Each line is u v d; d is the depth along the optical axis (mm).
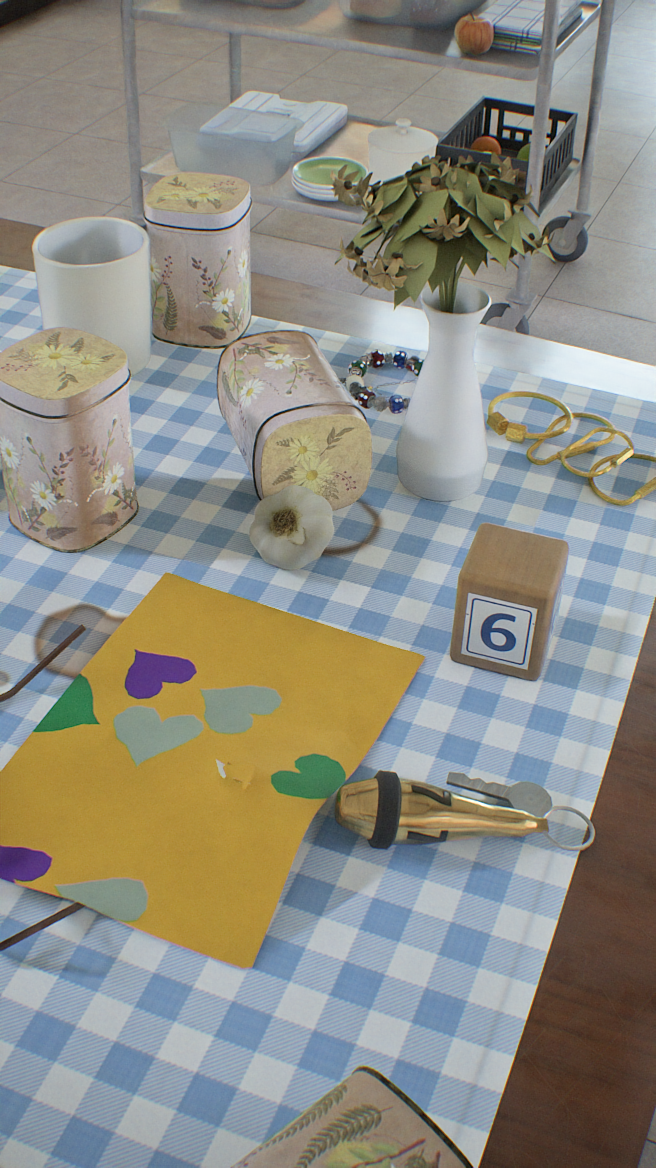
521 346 981
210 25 2301
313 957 565
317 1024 538
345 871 602
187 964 560
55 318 894
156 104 3468
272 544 757
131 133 2510
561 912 585
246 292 974
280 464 780
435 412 791
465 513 817
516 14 2262
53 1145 492
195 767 631
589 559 784
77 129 3321
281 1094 512
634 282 2703
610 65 3826
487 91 3600
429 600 752
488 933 576
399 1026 538
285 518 755
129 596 750
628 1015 543
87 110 3430
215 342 965
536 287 2672
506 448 874
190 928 570
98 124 3349
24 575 763
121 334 901
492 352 973
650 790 643
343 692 692
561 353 974
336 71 3702
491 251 701
